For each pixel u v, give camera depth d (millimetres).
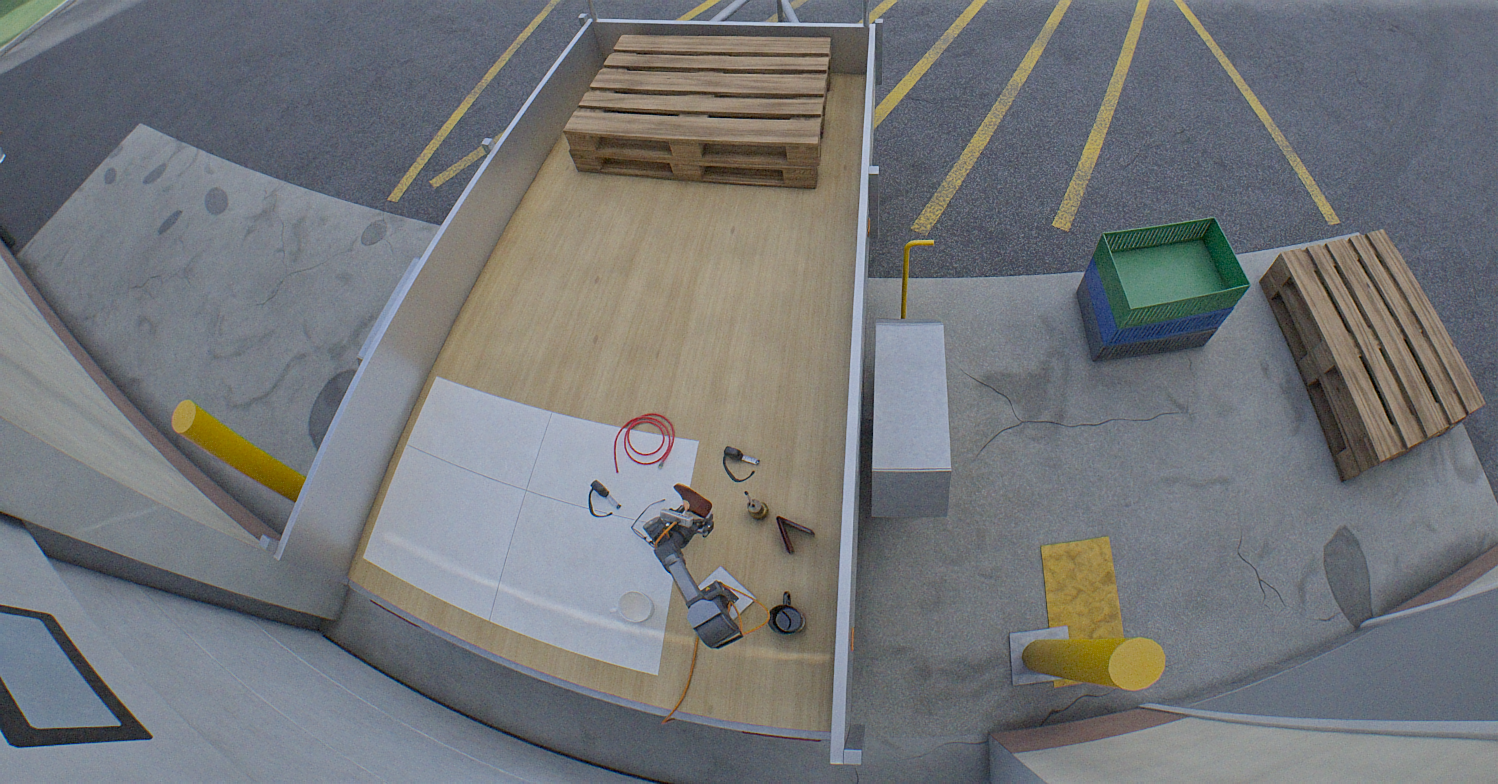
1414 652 457
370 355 1263
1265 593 1186
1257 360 2139
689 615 800
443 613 786
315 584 790
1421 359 1673
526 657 758
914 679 1127
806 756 842
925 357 1724
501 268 1993
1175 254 2368
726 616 814
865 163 2228
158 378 1205
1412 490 1322
